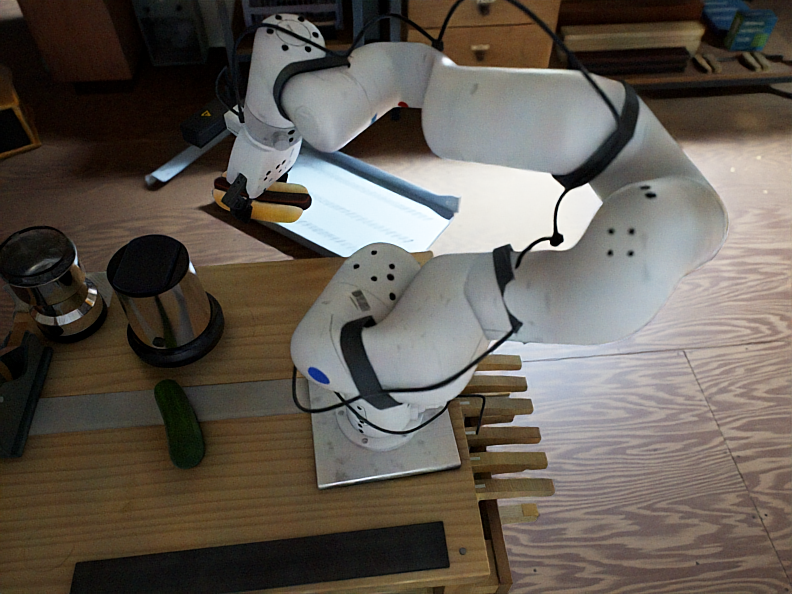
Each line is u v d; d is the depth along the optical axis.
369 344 0.549
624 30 2.663
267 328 1.000
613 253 0.448
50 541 0.788
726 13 2.956
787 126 2.672
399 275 0.649
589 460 1.709
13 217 2.296
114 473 0.845
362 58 0.655
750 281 2.119
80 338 0.974
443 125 0.547
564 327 0.504
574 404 1.818
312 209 2.315
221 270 1.077
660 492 1.653
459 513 0.813
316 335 0.591
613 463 1.704
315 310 0.620
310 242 2.159
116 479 0.840
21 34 3.121
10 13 3.255
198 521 0.805
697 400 1.828
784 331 1.988
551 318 0.510
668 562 1.541
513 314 0.536
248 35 2.545
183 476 0.843
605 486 1.663
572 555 1.550
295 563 0.767
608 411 1.804
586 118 0.476
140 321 0.854
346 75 0.636
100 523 0.803
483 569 0.770
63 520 0.805
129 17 2.768
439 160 2.516
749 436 1.757
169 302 0.836
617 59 2.601
